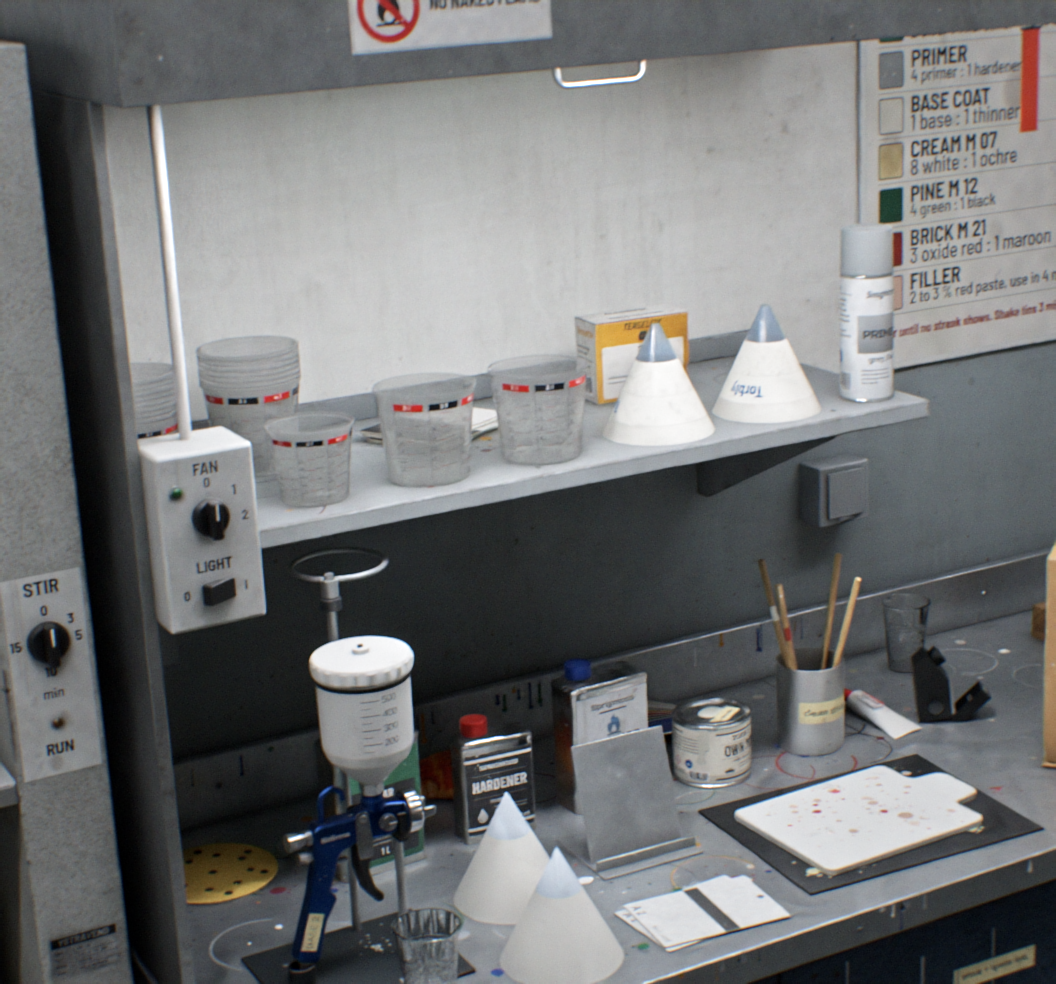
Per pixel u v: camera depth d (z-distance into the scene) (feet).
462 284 8.260
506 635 8.745
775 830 7.752
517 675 8.819
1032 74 7.104
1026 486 10.011
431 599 8.525
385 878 7.614
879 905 7.237
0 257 5.996
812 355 9.196
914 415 7.988
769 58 8.726
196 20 5.618
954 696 9.055
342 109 7.839
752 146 8.785
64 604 6.334
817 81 8.872
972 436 9.768
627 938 7.089
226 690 8.162
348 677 6.542
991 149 9.390
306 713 8.361
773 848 7.673
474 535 8.555
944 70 9.157
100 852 6.585
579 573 8.854
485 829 7.847
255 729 8.264
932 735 8.653
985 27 6.942
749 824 7.833
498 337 8.396
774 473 9.244
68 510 6.272
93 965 6.663
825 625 9.464
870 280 7.865
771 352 7.820
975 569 9.847
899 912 7.284
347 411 8.082
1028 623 9.898
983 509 9.909
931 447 9.659
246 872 7.689
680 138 8.601
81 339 6.361
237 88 5.719
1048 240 9.683
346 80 5.870
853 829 7.727
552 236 8.411
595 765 7.656
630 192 8.543
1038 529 10.116
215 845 7.926
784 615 8.292
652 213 8.619
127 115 7.441
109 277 6.000
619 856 7.582
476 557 8.584
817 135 8.936
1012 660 9.440
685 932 7.081
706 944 7.023
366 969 6.933
